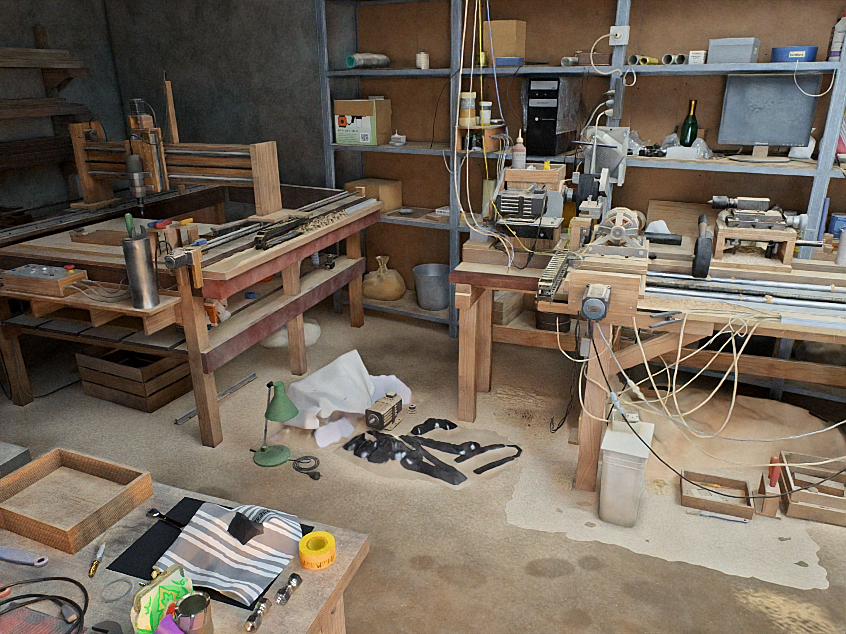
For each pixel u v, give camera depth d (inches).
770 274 101.51
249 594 39.73
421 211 170.55
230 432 121.44
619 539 92.40
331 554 42.64
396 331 169.47
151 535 45.63
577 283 89.55
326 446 116.50
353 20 170.20
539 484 105.05
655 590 83.17
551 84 131.00
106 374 130.25
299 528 45.67
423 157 171.31
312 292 142.41
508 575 85.89
